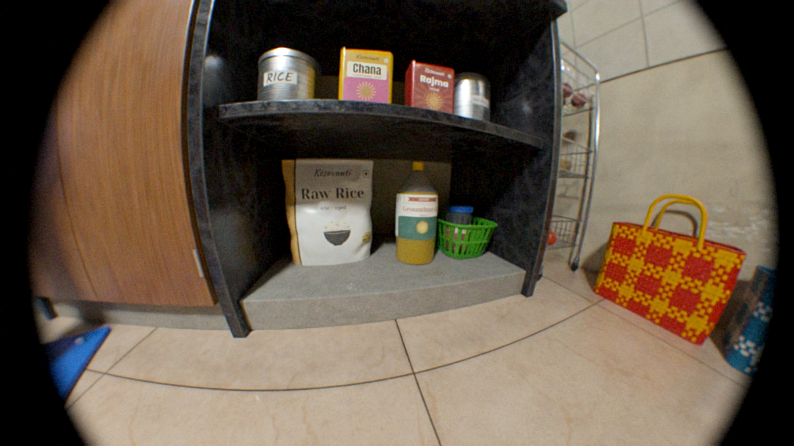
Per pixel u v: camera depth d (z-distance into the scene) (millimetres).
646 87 344
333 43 460
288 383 236
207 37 159
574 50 389
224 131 256
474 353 314
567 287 531
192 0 122
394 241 760
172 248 220
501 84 500
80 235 144
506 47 438
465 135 398
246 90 299
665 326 269
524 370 265
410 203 481
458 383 255
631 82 385
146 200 188
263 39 311
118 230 177
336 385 246
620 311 373
